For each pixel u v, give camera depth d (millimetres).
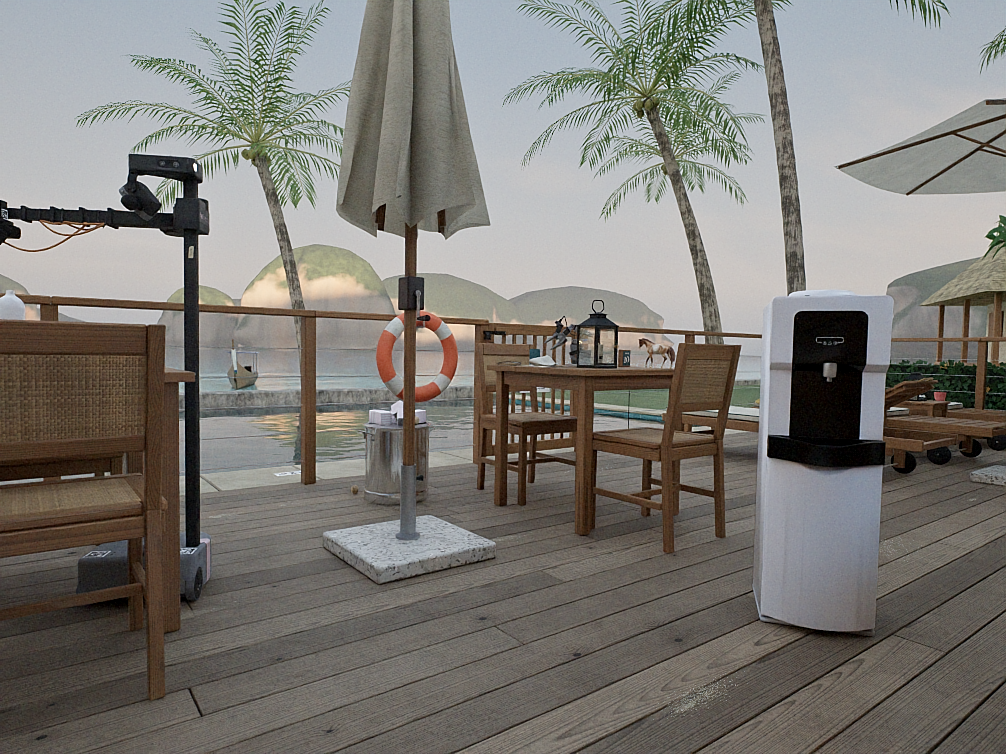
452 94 2351
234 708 1435
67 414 1340
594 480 2935
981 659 1731
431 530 2650
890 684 1590
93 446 1377
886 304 1793
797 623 1875
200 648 1717
